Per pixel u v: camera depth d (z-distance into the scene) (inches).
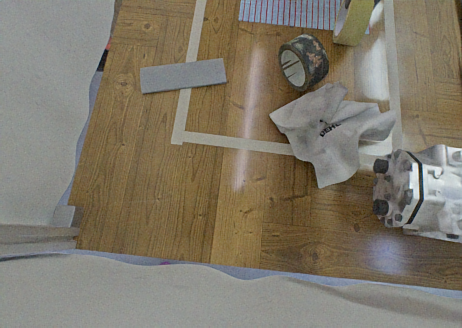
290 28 26.95
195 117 24.06
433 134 24.16
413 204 17.39
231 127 23.88
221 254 20.94
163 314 8.24
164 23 26.74
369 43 26.69
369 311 12.95
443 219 17.09
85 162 22.68
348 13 22.91
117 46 25.88
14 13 15.89
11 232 14.46
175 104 24.36
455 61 26.35
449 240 20.53
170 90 24.73
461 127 24.42
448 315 12.21
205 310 9.93
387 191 20.16
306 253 21.12
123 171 22.55
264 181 22.61
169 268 17.90
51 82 18.87
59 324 6.62
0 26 14.68
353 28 23.37
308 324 9.27
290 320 9.98
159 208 21.79
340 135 22.28
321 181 22.16
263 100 24.68
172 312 8.62
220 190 22.31
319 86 25.22
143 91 24.22
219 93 24.77
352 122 23.13
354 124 21.70
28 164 17.47
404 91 25.30
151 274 15.19
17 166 16.67
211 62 25.24
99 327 6.56
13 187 16.97
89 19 22.72
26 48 16.59
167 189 22.23
